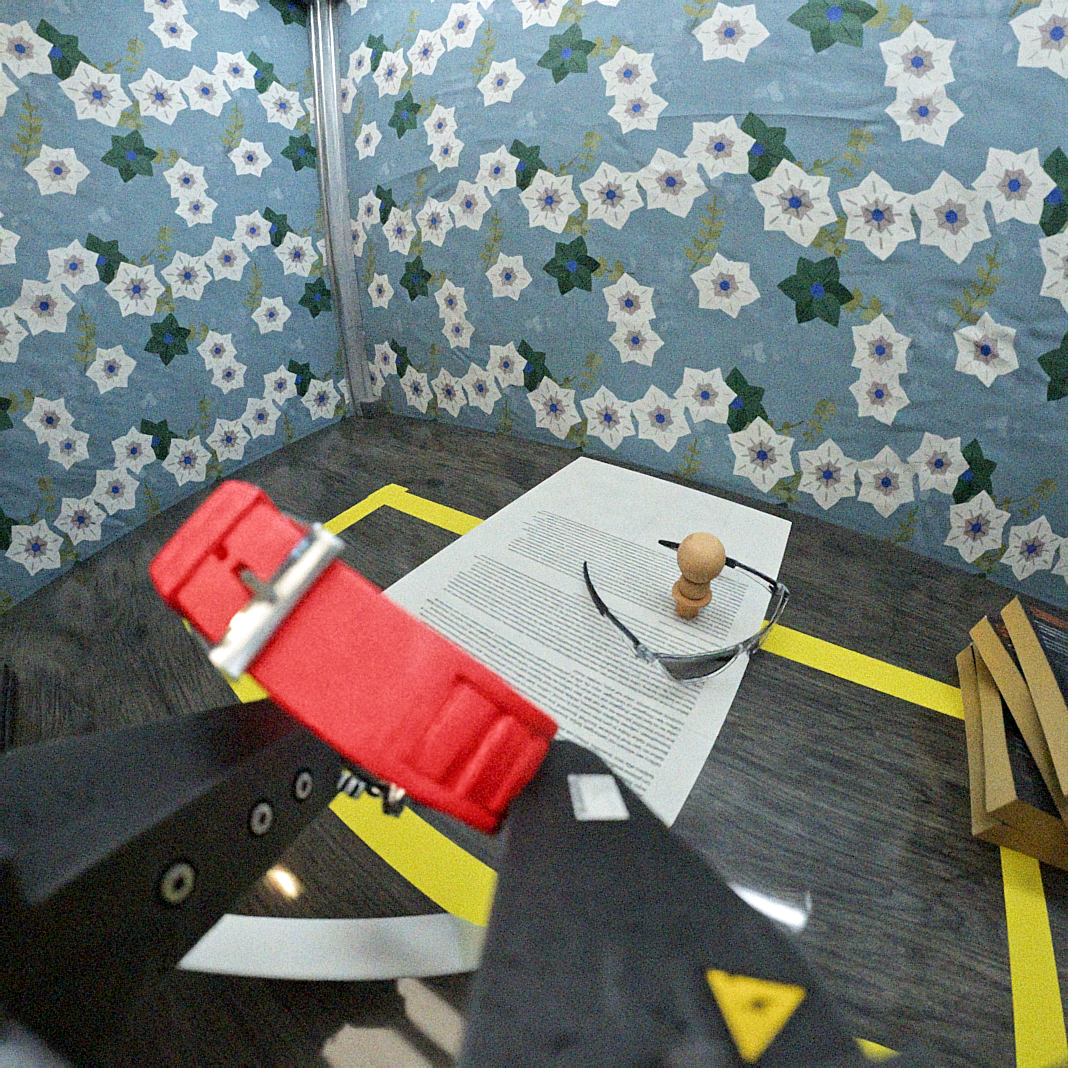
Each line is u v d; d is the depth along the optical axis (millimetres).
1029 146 131
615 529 439
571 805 57
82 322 327
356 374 753
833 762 209
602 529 440
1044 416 226
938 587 330
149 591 363
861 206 251
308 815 68
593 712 264
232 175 410
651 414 515
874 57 162
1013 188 157
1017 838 119
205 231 422
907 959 102
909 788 179
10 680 222
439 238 532
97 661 271
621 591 361
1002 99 124
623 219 394
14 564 319
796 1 162
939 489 335
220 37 270
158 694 253
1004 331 222
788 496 460
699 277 389
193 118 314
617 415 543
